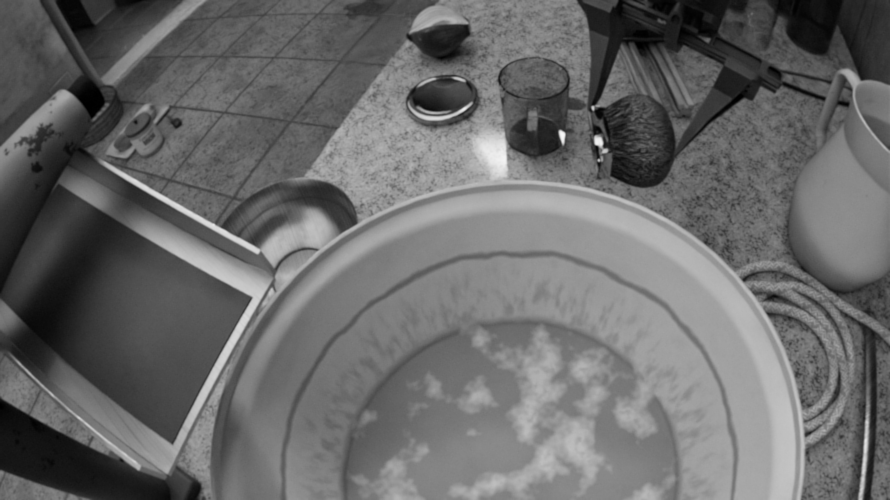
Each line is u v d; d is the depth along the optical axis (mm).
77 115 210
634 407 346
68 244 235
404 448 356
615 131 324
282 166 1736
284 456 289
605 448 332
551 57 599
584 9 335
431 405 372
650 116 314
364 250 321
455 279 363
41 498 1095
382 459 353
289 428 300
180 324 224
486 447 348
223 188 1727
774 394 224
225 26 2546
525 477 330
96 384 202
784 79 533
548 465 333
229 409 265
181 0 3042
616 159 330
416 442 357
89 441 1213
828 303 351
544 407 358
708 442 278
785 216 419
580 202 314
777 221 418
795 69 543
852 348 322
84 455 252
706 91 533
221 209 1667
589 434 341
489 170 503
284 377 300
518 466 336
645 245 297
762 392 232
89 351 209
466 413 365
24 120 1953
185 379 212
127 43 2824
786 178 445
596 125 371
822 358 334
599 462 327
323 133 1801
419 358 396
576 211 314
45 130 193
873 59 475
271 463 276
